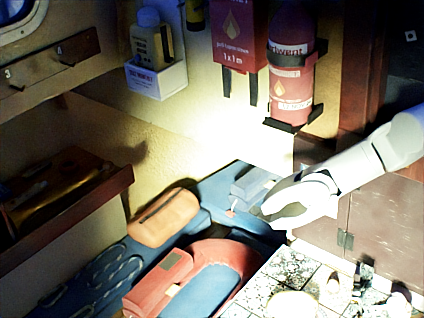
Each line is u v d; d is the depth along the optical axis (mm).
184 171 2042
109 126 1837
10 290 1481
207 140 1289
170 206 1762
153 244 1689
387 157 832
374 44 868
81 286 1613
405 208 984
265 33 996
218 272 1626
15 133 1606
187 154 2051
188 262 1553
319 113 998
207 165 2100
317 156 1062
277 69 918
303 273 1145
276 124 978
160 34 1120
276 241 1737
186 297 1552
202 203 1911
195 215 1814
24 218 1387
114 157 1865
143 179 1941
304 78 921
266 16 980
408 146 774
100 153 1829
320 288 1108
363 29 854
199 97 1228
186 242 1789
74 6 1127
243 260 1584
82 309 1529
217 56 1053
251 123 1159
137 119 1904
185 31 1148
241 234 1757
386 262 1084
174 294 1523
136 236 1701
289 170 1156
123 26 1265
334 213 1109
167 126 1366
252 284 1129
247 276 1534
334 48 928
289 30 867
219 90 1172
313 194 859
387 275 1105
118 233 1776
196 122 1281
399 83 921
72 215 1442
